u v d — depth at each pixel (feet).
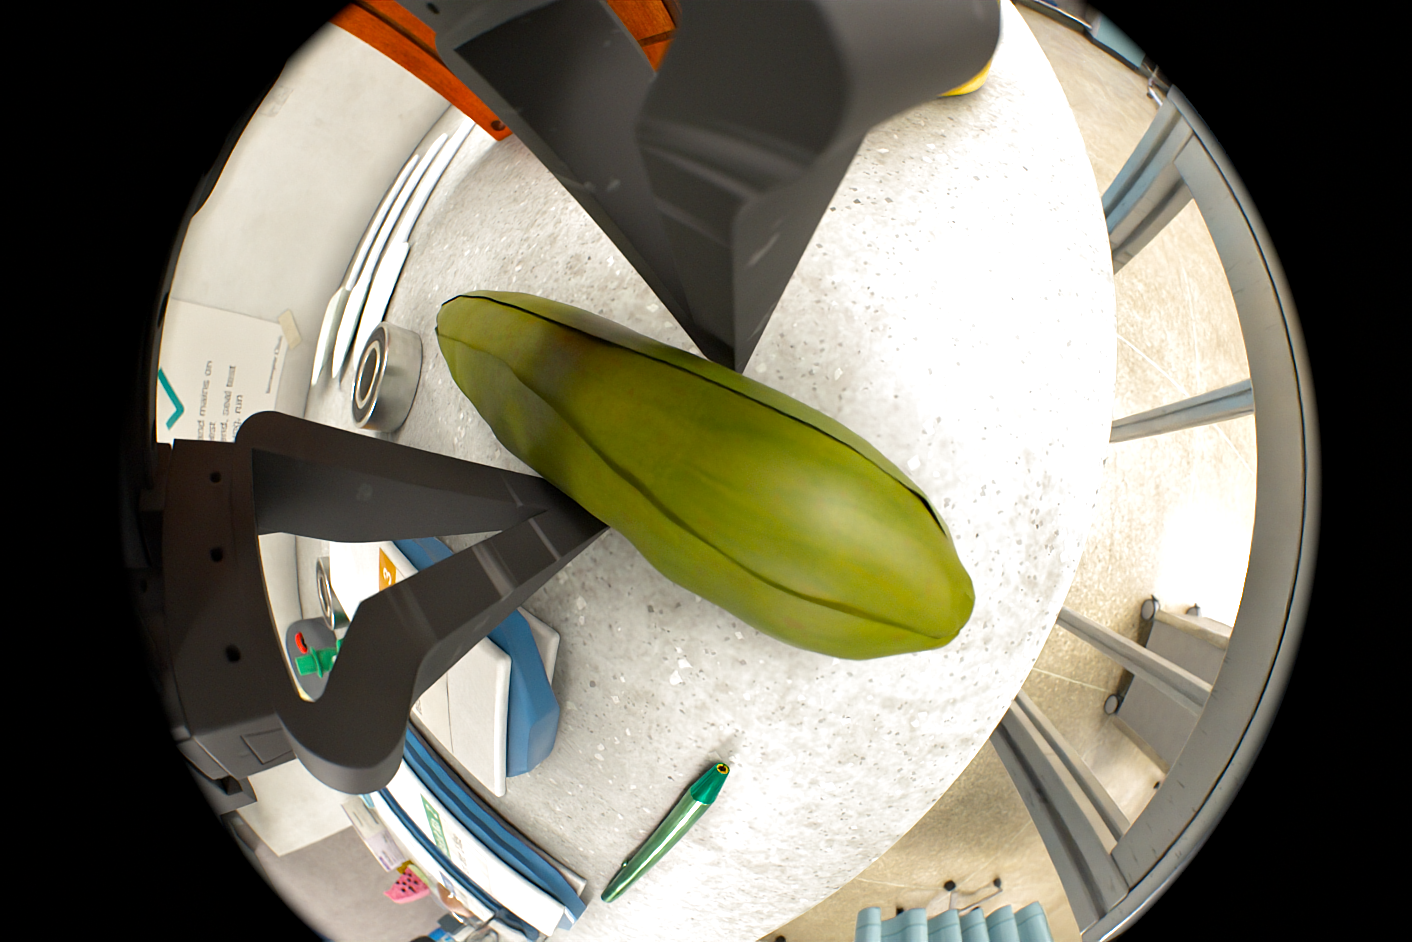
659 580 0.288
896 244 0.238
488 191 0.405
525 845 0.323
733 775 0.265
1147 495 2.008
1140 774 1.420
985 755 2.451
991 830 2.237
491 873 0.284
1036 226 0.195
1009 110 0.182
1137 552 2.036
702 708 0.275
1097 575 2.223
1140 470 2.053
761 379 0.269
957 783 2.506
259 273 0.353
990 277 0.215
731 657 0.270
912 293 0.236
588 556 0.309
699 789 0.246
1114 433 1.550
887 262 0.241
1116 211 0.342
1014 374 0.212
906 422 0.238
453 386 0.381
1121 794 1.493
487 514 0.193
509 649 0.266
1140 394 2.031
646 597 0.291
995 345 0.216
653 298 0.298
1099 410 0.185
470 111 0.319
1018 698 0.755
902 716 0.229
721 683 0.271
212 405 0.322
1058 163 0.172
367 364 0.389
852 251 0.249
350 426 0.519
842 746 0.241
